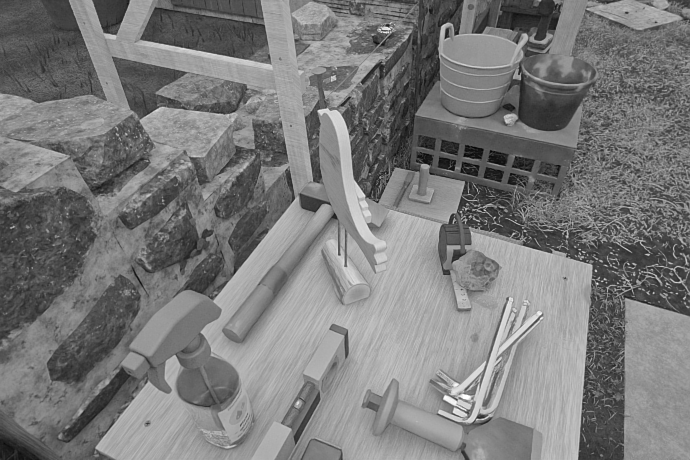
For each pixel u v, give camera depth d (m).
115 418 0.745
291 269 0.737
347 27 1.714
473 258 0.702
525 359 0.637
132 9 0.938
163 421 0.581
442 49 1.546
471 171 1.814
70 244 0.580
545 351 0.646
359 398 0.599
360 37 1.640
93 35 1.002
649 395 1.138
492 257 0.777
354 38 1.638
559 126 1.560
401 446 0.555
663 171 1.798
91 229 0.604
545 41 1.785
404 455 0.547
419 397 0.599
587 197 1.676
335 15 1.810
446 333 0.669
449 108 1.653
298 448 0.555
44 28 2.996
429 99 1.746
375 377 0.621
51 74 2.500
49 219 0.543
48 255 0.556
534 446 0.548
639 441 1.059
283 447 0.502
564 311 0.695
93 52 1.038
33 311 0.558
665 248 1.497
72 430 0.662
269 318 0.692
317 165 1.191
